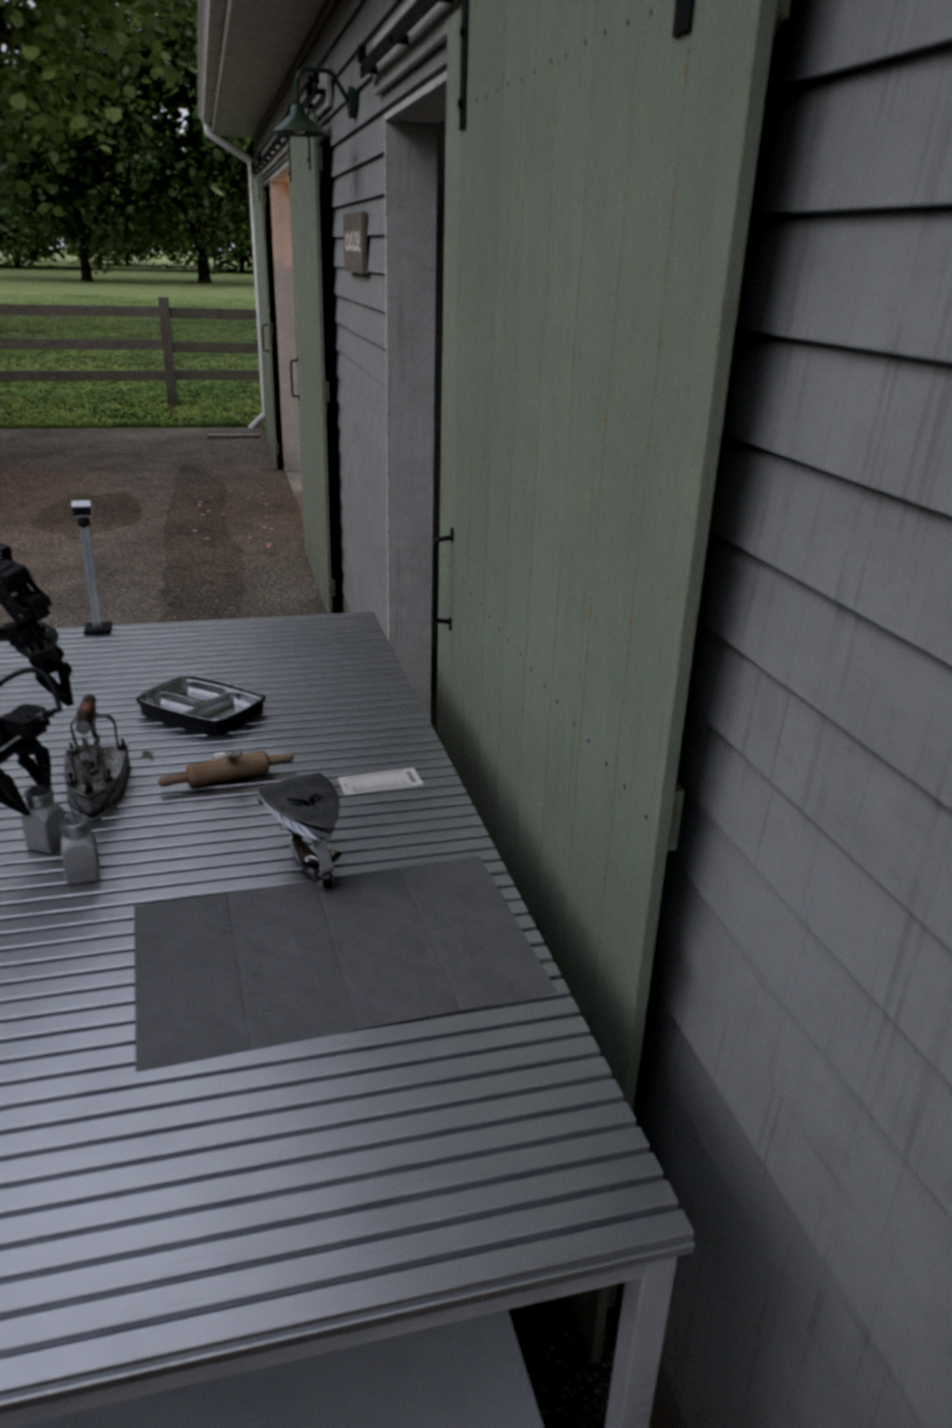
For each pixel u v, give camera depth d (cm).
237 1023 121.5
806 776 106.4
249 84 620.0
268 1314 88.5
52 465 844.7
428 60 245.7
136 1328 88.2
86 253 4626.5
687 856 136.2
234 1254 93.7
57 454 888.6
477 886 149.5
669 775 123.3
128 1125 107.0
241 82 613.5
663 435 115.9
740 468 116.0
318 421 486.5
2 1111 108.2
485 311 184.7
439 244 403.0
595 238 131.1
